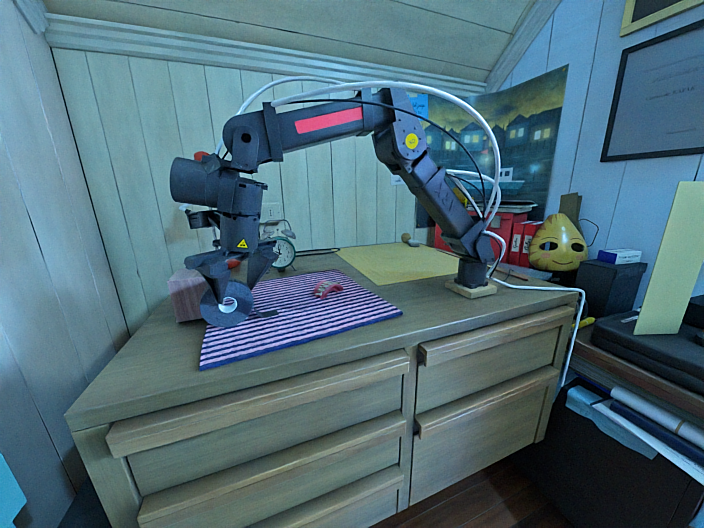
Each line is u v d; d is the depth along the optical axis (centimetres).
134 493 31.9
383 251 98.6
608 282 70.4
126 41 72.0
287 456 38.5
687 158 64.9
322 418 40.1
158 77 77.8
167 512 32.2
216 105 84.8
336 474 44.3
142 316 92.1
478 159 122.3
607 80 78.1
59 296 62.8
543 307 53.6
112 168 79.3
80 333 68.4
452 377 49.0
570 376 68.8
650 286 52.5
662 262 51.1
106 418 28.5
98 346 74.9
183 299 45.1
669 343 52.2
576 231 83.3
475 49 103.2
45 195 61.9
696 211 48.4
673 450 47.2
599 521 60.3
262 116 33.6
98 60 72.1
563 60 88.4
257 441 36.9
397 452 48.7
